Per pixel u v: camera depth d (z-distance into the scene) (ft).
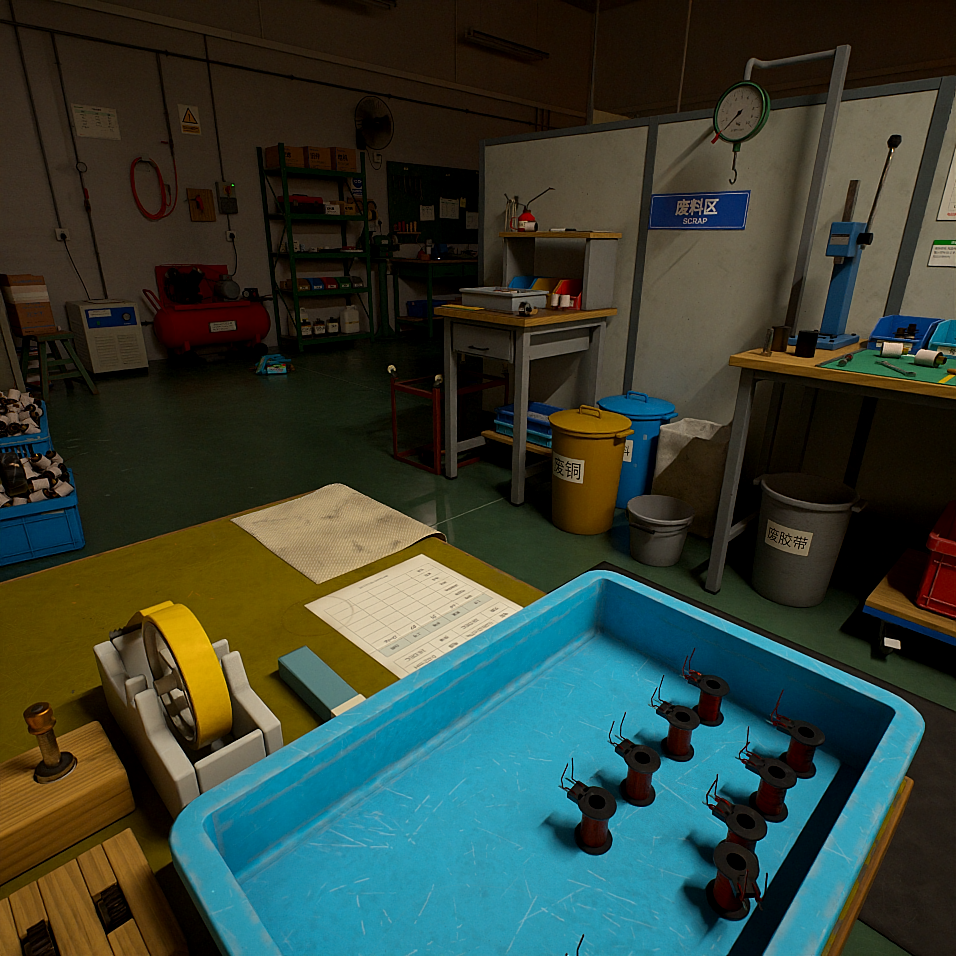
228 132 17.849
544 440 9.062
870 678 5.249
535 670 1.592
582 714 1.460
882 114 6.159
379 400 13.956
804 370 5.215
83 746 1.260
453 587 2.051
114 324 15.667
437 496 8.854
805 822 1.195
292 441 11.132
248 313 18.307
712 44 23.538
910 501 6.832
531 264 9.515
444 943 0.984
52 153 15.211
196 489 9.002
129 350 16.073
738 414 5.808
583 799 1.131
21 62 14.375
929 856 3.736
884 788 1.061
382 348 20.359
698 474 7.563
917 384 4.670
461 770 1.303
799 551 6.023
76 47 14.989
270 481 9.323
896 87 6.022
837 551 6.081
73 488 7.050
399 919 1.018
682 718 1.349
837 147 6.495
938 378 4.746
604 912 1.032
